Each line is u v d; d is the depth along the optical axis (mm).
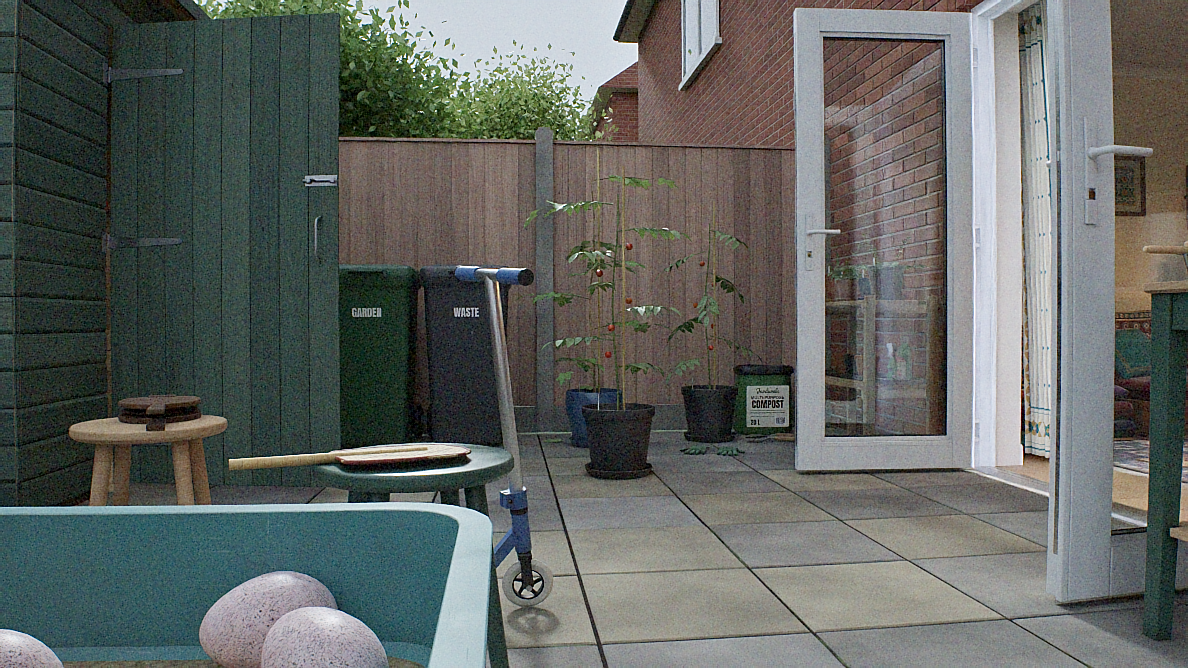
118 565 490
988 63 3509
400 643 503
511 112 12492
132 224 3058
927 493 3039
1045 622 1707
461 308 4172
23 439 2495
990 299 3524
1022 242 3758
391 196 4771
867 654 1564
